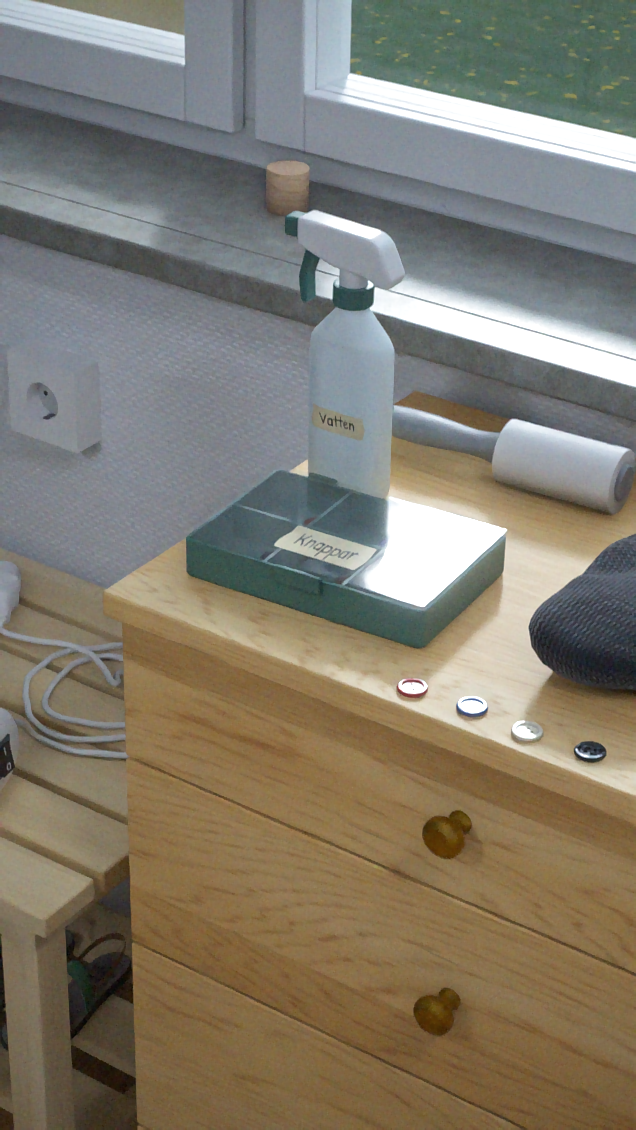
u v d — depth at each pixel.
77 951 2.316
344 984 1.697
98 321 2.157
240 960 1.756
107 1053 2.177
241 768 1.665
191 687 1.661
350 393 1.725
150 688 1.687
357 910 1.655
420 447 1.854
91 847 1.907
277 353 2.043
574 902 1.527
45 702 2.088
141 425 2.181
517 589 1.656
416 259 2.001
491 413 1.932
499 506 1.768
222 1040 1.810
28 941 1.883
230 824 1.698
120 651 2.178
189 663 1.651
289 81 2.108
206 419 2.128
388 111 2.064
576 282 1.962
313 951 1.702
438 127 2.034
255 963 1.747
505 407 1.921
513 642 1.592
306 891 1.679
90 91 2.254
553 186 1.989
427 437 1.811
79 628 2.214
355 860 1.635
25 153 2.222
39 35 2.263
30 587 2.280
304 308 1.938
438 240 2.041
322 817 1.636
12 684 2.124
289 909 1.698
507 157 2.004
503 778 1.518
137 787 1.743
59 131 2.280
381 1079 1.717
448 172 2.046
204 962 1.783
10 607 2.219
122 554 2.270
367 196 2.135
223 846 1.712
